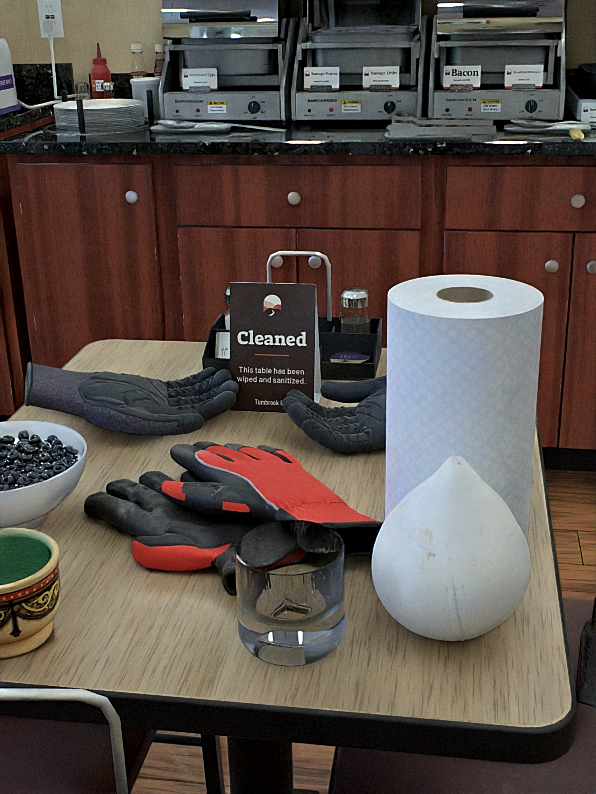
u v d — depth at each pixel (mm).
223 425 1176
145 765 1722
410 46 2568
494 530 735
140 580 876
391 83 2587
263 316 1190
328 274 1358
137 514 937
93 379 1165
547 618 811
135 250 2575
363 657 770
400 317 809
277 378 1200
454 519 730
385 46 2577
